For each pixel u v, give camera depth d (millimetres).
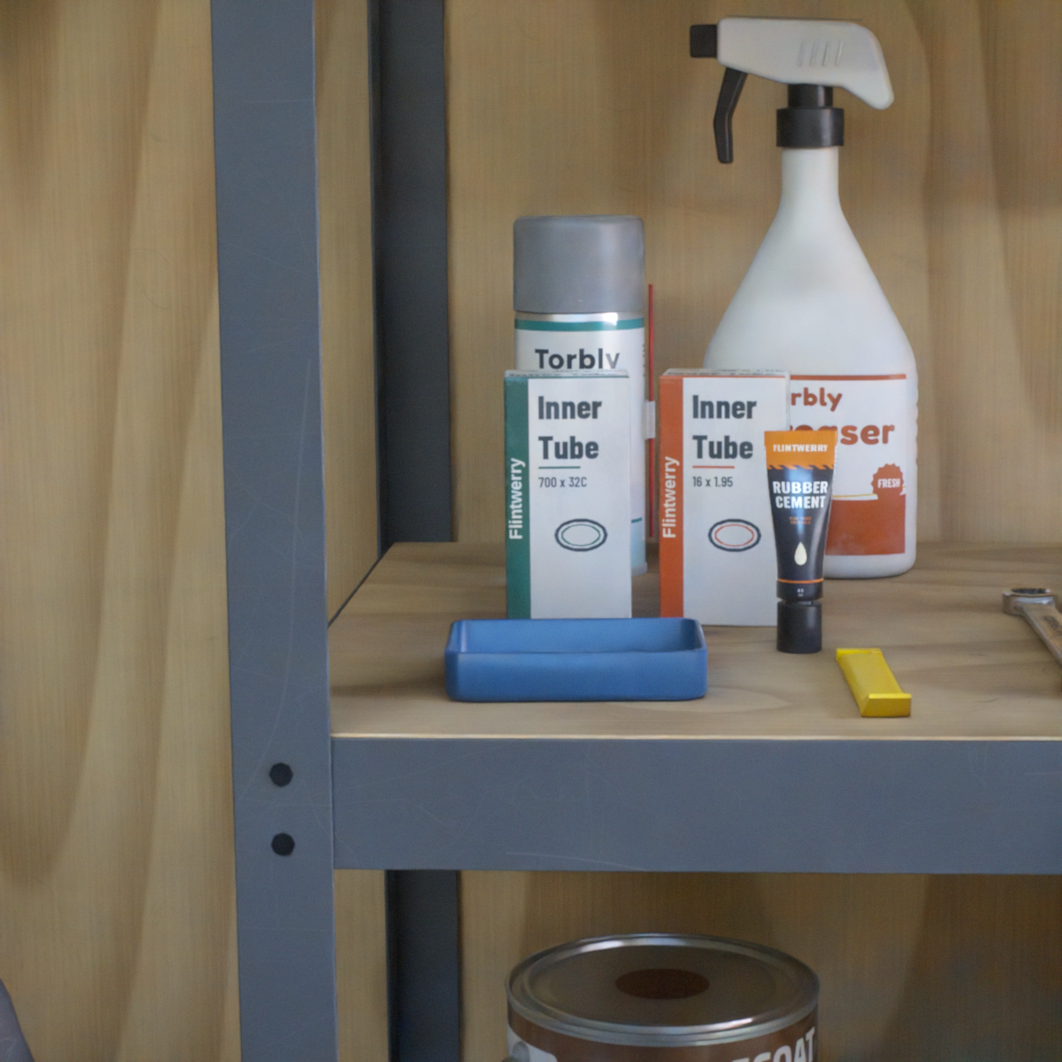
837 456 1195
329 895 902
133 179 1331
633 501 1219
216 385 1345
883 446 1195
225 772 1377
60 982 1402
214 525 1357
